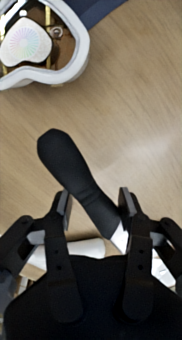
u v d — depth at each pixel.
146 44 0.168
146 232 0.078
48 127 0.239
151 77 0.194
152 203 0.333
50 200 0.328
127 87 0.204
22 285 1.852
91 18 0.149
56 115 0.229
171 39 0.159
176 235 0.073
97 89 0.207
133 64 0.185
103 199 0.115
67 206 0.106
